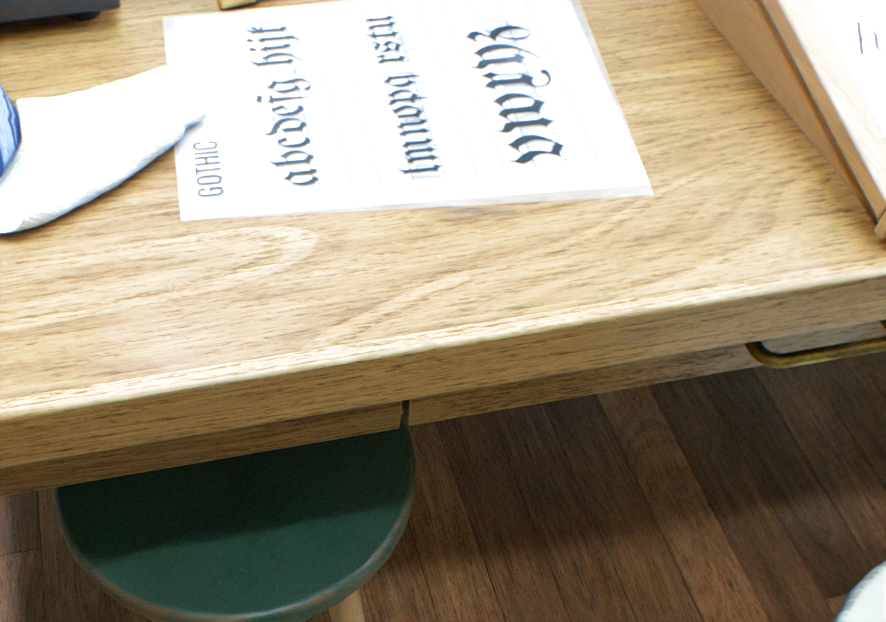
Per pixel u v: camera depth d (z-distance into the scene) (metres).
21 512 1.350
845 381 1.457
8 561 1.308
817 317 0.516
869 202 0.501
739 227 0.516
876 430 1.406
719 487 1.356
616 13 0.626
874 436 1.400
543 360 0.500
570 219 0.521
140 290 0.497
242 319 0.485
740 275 0.496
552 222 0.520
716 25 0.614
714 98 0.577
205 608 0.740
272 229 0.520
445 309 0.486
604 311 0.484
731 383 1.458
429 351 0.476
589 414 1.429
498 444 1.402
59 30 0.625
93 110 0.562
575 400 1.444
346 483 0.803
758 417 1.422
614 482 1.363
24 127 0.539
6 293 0.497
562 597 1.266
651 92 0.581
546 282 0.496
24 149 0.536
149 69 0.600
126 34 0.621
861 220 0.517
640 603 1.260
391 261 0.506
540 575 1.284
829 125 0.518
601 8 0.630
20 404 0.457
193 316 0.486
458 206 0.528
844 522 1.323
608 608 1.257
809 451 1.388
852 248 0.506
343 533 0.776
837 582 1.273
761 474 1.367
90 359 0.472
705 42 0.608
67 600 1.274
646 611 1.254
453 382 0.500
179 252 0.511
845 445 1.393
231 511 0.792
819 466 1.373
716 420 1.420
